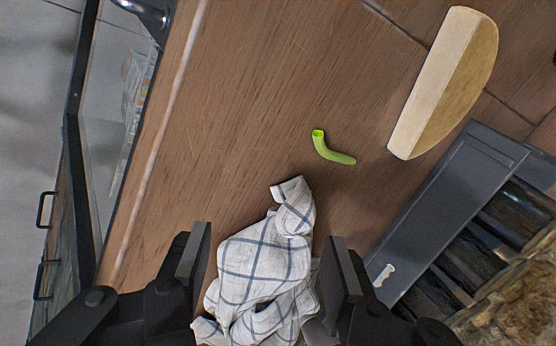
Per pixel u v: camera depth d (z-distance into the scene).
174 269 0.116
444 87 0.278
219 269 0.302
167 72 0.207
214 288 0.336
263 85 0.226
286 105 0.246
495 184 0.365
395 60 0.272
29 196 1.115
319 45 0.228
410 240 0.438
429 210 0.421
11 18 0.818
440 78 0.279
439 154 0.409
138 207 0.239
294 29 0.211
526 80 0.400
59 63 0.924
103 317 0.089
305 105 0.255
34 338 0.081
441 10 0.262
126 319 0.095
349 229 0.417
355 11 0.225
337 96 0.265
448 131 0.332
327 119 0.276
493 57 0.287
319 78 0.245
